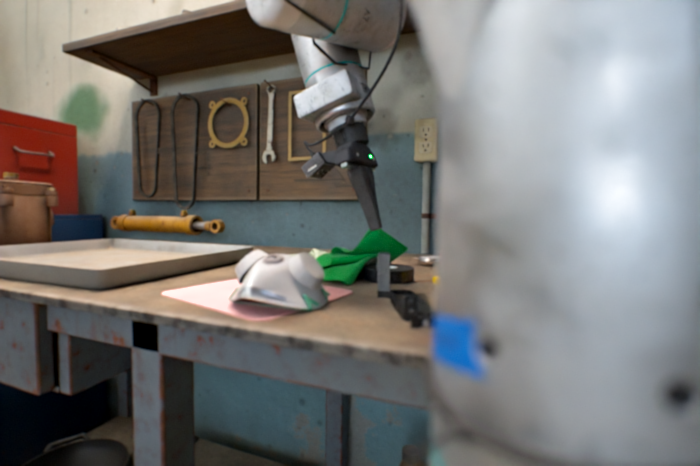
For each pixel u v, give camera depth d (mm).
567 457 97
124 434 1152
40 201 825
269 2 391
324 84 509
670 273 86
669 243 85
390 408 989
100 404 1361
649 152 86
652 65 85
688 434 86
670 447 87
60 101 1450
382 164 972
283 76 1072
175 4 1213
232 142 1103
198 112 1138
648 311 87
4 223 759
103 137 1365
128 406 1246
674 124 84
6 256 689
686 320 85
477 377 119
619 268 90
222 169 1139
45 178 1221
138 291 449
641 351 88
